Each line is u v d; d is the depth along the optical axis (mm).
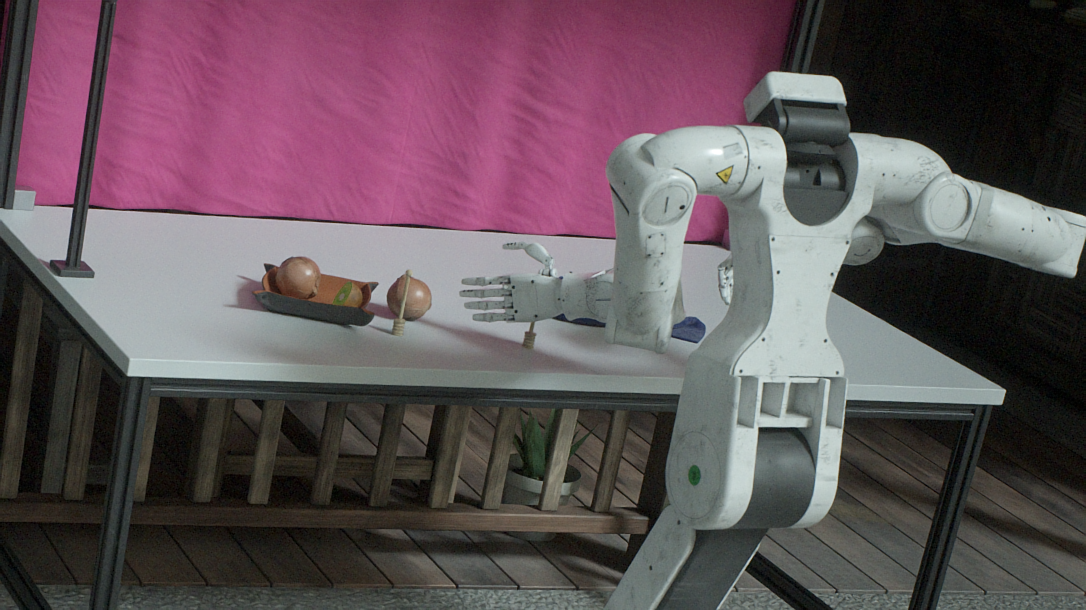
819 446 3572
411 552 5291
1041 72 7350
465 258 4585
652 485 5315
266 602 4913
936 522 4414
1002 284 7578
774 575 4870
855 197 3511
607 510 5288
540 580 5255
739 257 3544
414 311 4109
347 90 4607
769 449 3556
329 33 4555
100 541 3857
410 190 4740
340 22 4553
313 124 4614
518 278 4019
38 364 6087
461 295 4093
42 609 4192
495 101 4707
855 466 6335
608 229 4908
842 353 4369
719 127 3439
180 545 5128
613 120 4820
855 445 6501
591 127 4814
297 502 5061
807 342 3543
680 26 4779
